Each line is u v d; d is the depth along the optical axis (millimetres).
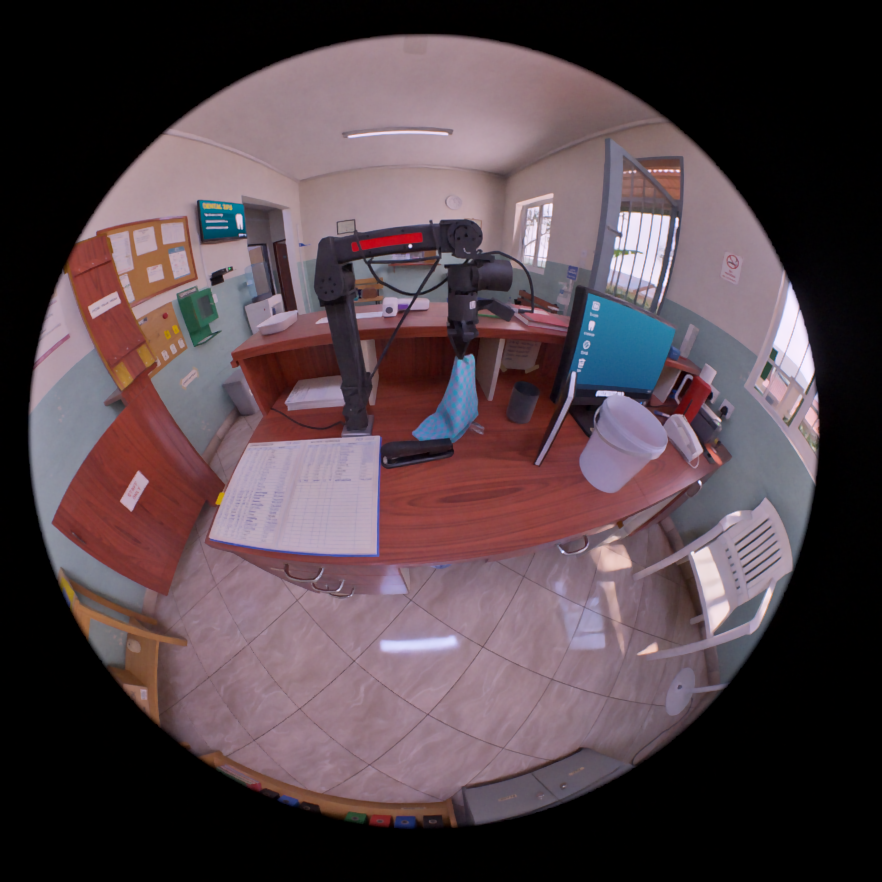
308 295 3430
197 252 906
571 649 614
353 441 569
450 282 355
